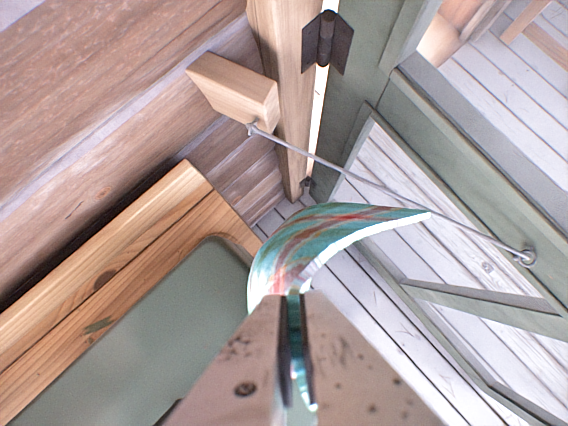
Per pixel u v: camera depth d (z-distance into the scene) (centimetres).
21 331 46.8
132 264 49.7
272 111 38.6
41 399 32.6
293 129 60.3
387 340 122.7
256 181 83.8
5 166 28.2
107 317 48.7
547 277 38.2
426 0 25.6
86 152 34.9
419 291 92.1
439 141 37.0
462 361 109.8
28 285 47.8
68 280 44.6
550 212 31.3
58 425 32.2
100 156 36.4
